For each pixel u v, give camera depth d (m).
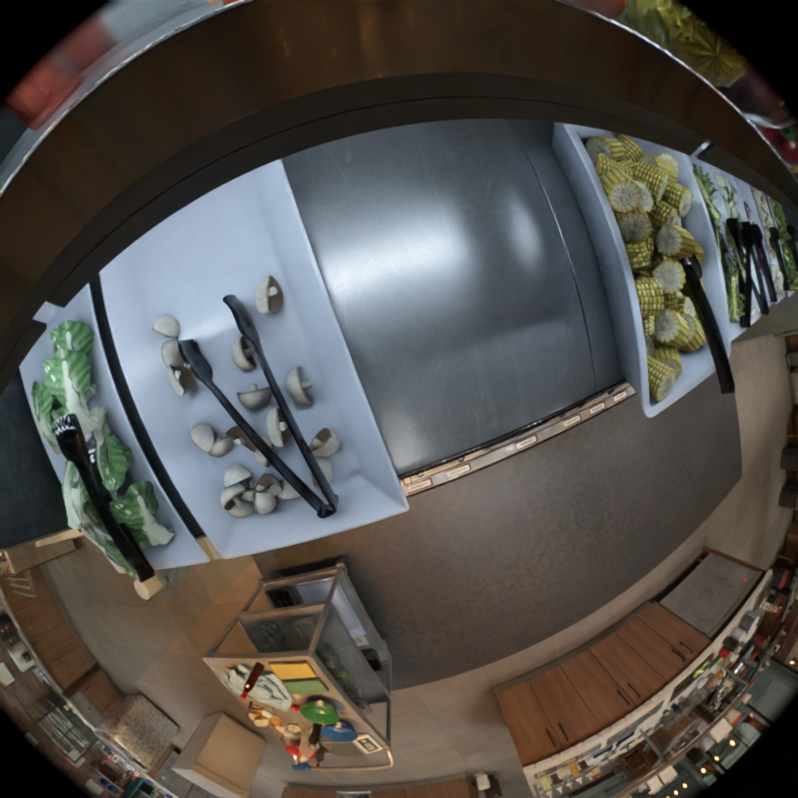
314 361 0.285
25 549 0.867
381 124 0.071
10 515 0.135
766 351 1.633
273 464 0.269
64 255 0.051
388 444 0.321
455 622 1.548
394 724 1.498
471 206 0.266
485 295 0.292
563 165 0.247
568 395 0.331
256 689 0.667
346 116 0.064
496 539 1.571
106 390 0.261
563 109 0.066
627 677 0.959
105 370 0.255
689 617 1.049
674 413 1.600
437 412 0.318
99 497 0.218
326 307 0.244
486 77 0.053
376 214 0.260
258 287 0.253
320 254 0.265
